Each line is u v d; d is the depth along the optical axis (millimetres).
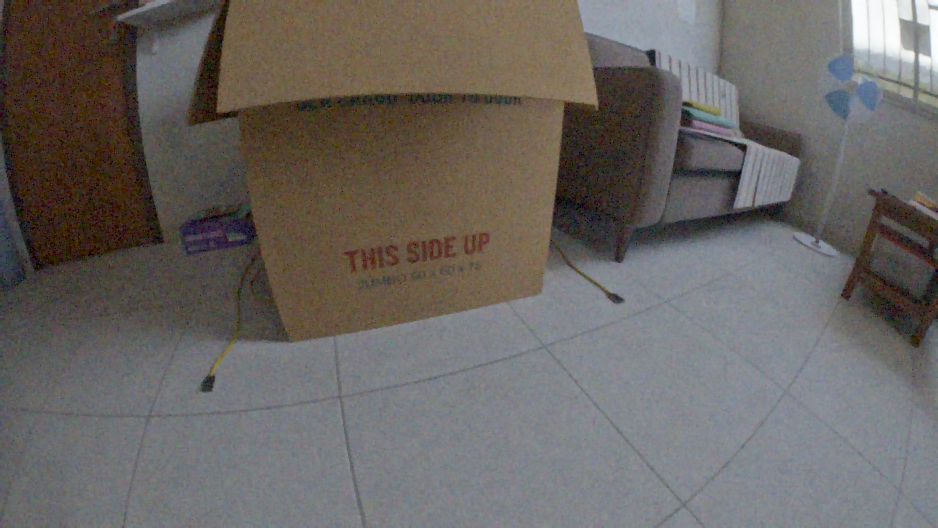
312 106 449
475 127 572
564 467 396
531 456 416
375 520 312
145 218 917
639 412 478
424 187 584
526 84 474
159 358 478
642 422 458
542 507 340
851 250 1143
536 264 767
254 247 989
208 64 366
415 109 518
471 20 431
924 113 497
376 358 590
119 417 317
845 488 215
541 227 727
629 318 724
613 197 891
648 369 570
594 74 859
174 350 511
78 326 466
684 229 1297
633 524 301
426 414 482
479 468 397
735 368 543
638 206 832
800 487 264
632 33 1434
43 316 430
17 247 518
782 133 1370
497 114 577
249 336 599
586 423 467
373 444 421
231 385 471
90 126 643
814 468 281
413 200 586
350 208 546
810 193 1388
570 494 355
